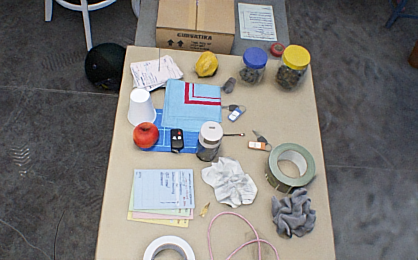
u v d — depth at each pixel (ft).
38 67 7.435
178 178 3.403
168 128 3.647
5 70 7.323
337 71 8.213
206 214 3.299
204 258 3.120
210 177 3.455
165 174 3.406
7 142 6.622
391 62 8.536
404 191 7.002
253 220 3.317
